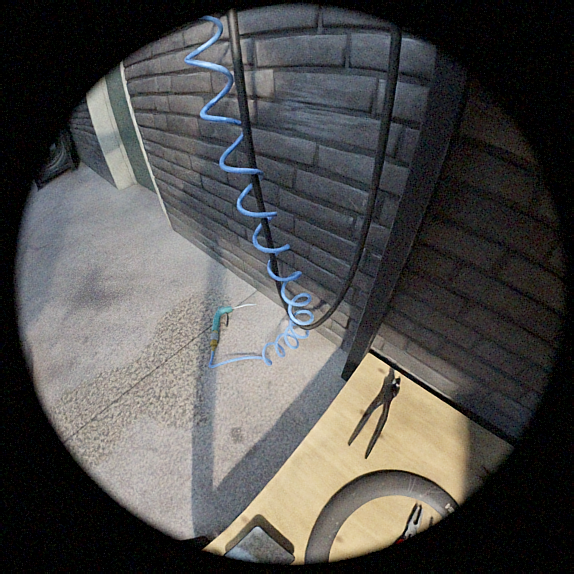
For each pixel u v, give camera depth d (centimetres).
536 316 34.7
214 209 89.8
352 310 67.1
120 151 165.0
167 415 67.9
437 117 24.8
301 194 56.9
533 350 37.5
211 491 54.9
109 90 132.5
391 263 40.6
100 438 61.6
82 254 122.5
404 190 32.5
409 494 41.6
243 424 66.9
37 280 108.4
